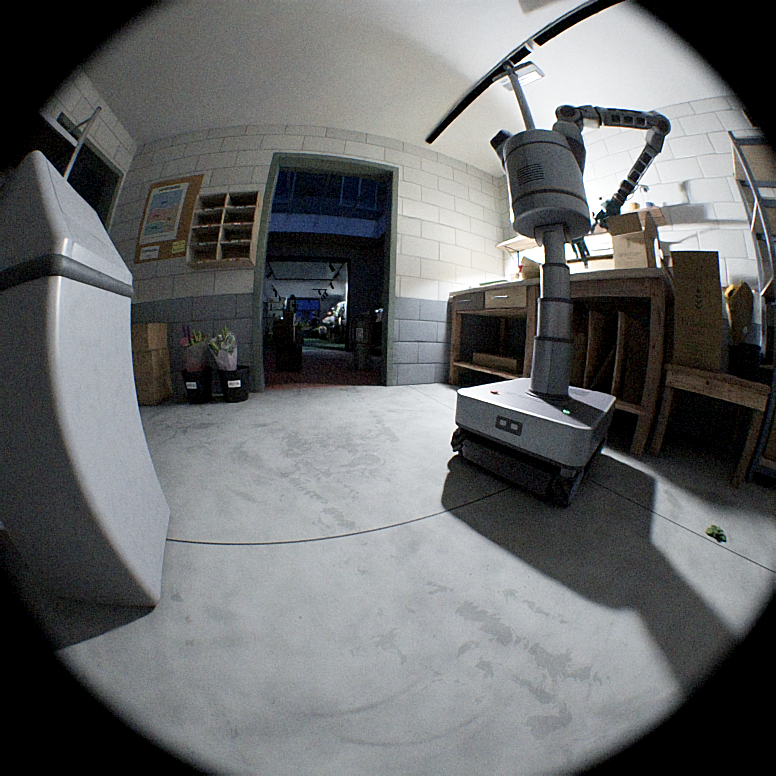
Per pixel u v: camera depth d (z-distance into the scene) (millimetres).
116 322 291
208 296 1572
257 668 161
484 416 809
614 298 1277
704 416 711
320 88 1053
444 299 2318
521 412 687
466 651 231
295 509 617
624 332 977
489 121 1385
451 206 2178
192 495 564
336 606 332
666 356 976
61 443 113
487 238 2394
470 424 863
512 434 715
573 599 279
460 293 2137
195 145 1151
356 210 5397
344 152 1705
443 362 2430
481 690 147
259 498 636
